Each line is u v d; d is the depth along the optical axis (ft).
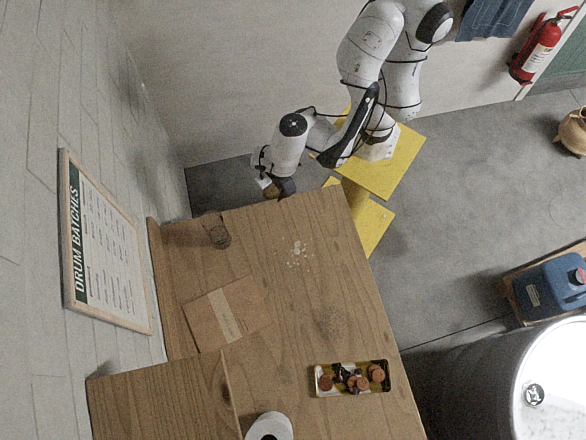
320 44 5.714
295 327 3.825
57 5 2.554
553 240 7.336
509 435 3.610
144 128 4.848
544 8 6.019
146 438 1.749
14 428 1.216
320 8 5.094
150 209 4.226
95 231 2.434
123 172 3.508
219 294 3.917
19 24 1.932
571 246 7.294
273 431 2.787
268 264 4.064
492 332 6.641
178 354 3.585
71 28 2.783
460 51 6.637
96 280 2.263
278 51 5.629
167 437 1.755
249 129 7.190
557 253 7.232
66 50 2.619
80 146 2.610
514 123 8.404
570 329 3.967
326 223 4.252
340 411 3.532
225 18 4.847
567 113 8.594
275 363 3.690
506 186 7.773
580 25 6.634
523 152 8.110
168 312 3.639
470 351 5.483
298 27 5.308
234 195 7.553
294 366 3.683
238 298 3.907
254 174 7.736
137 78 5.040
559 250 7.257
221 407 1.818
